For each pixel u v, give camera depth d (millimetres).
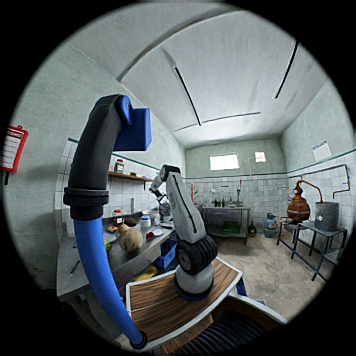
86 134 51
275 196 1416
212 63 481
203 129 1793
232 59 378
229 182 2084
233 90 770
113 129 80
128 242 331
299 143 799
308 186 671
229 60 399
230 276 213
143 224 719
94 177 58
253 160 1827
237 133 1752
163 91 901
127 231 378
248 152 1913
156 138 1470
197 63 507
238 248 1137
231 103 1000
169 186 401
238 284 186
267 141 1641
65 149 329
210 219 2165
